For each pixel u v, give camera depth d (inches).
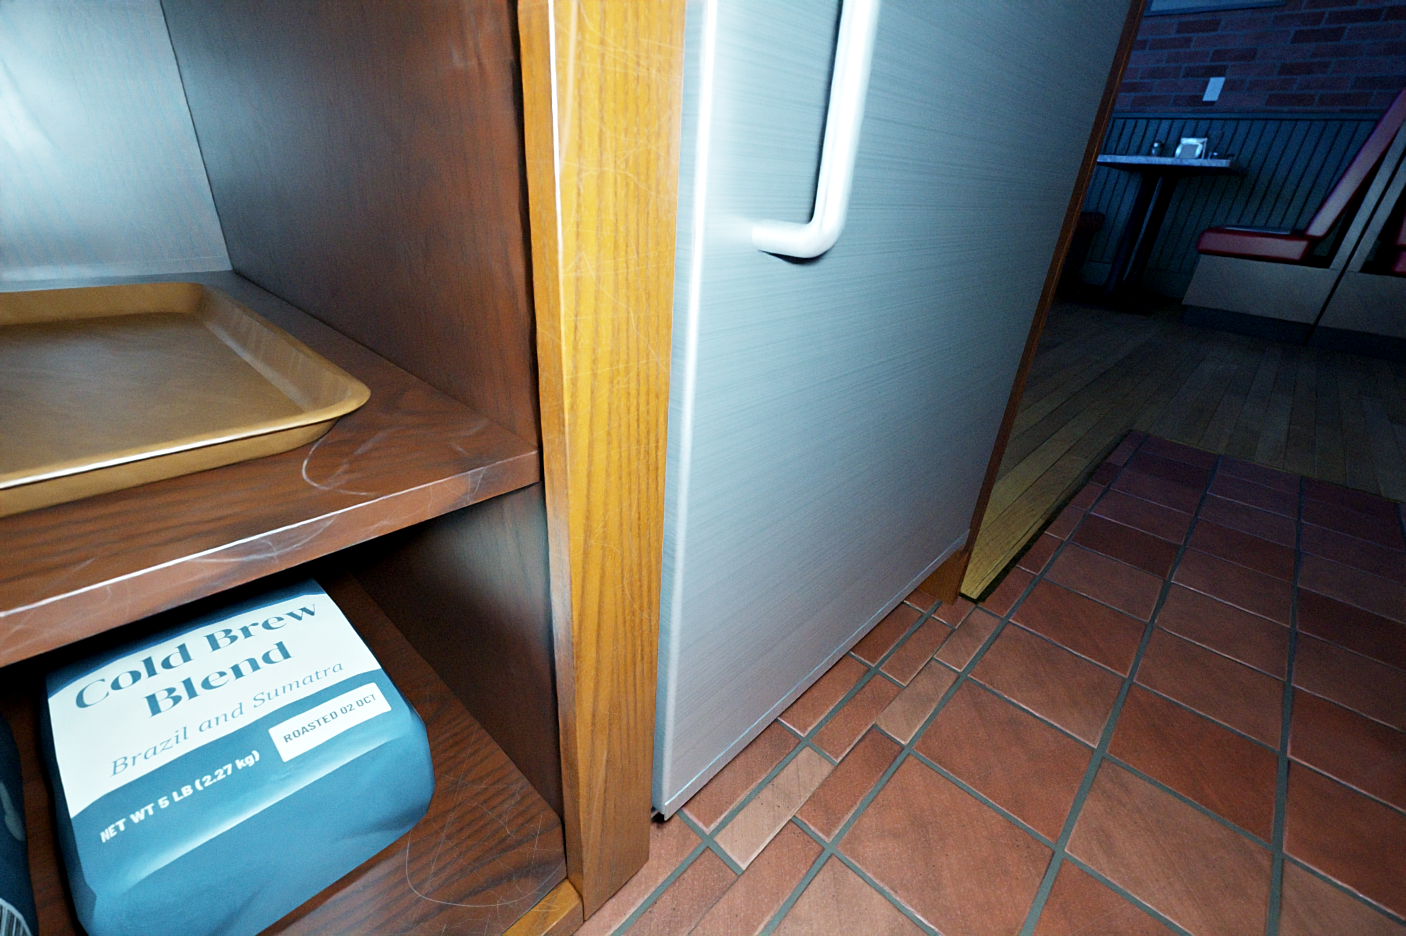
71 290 17.38
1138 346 101.91
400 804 16.02
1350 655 34.19
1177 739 28.07
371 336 16.75
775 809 23.63
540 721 16.40
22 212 20.78
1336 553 44.39
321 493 9.93
